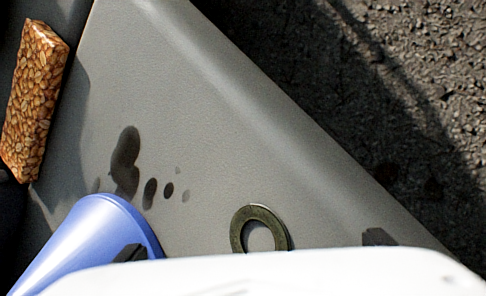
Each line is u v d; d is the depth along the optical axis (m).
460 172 0.872
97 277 0.108
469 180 0.863
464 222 0.876
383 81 0.951
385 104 0.953
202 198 0.246
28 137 0.337
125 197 0.289
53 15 0.326
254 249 0.226
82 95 0.312
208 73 0.237
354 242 0.191
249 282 0.096
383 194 0.209
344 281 0.093
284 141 0.213
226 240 0.238
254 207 0.221
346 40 0.995
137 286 0.099
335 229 0.196
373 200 0.201
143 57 0.267
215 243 0.243
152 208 0.275
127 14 0.272
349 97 1.003
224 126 0.231
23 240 0.391
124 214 0.279
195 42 0.246
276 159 0.213
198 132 0.244
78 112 0.317
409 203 0.940
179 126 0.253
